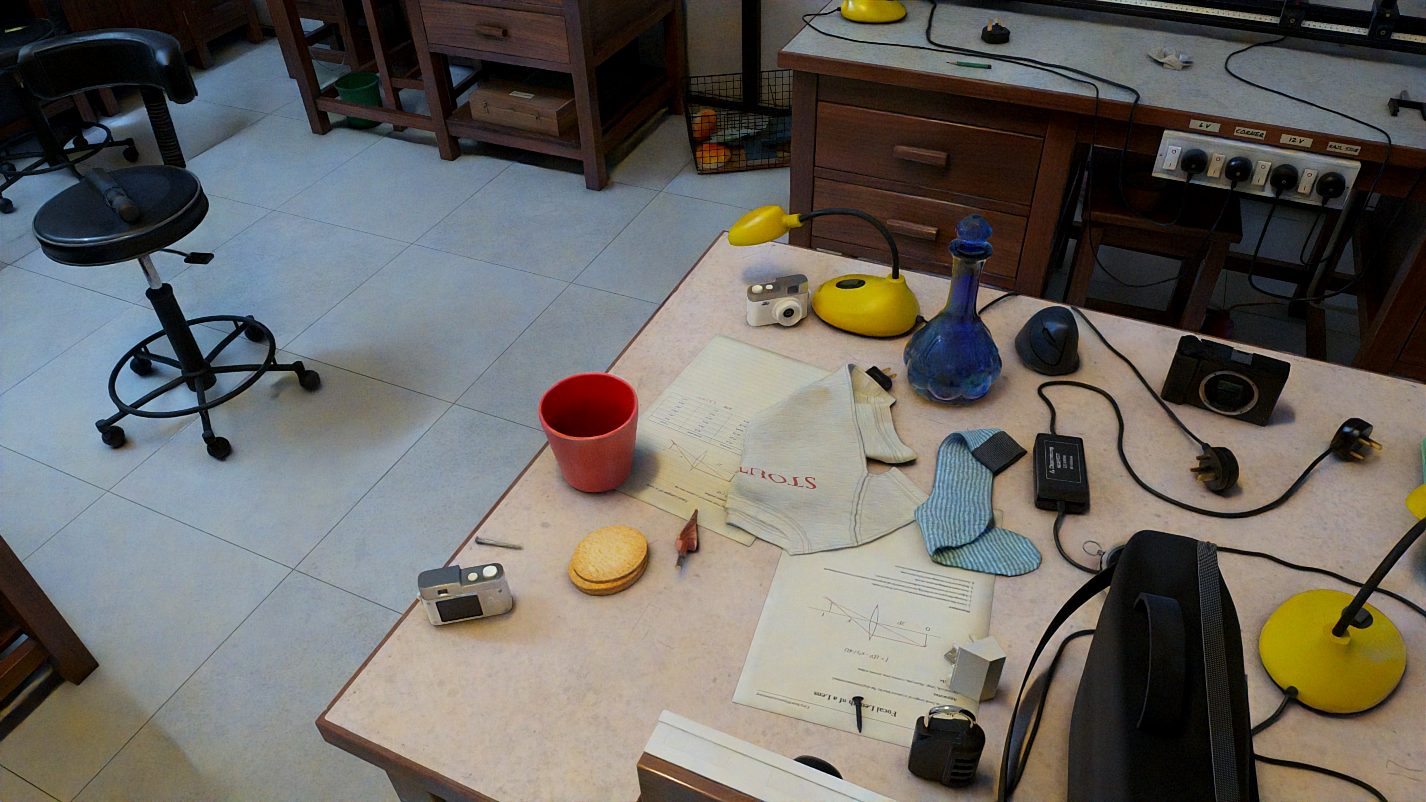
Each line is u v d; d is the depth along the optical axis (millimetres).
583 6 2968
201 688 1904
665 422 1145
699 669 890
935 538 974
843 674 880
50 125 3635
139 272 3070
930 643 902
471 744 839
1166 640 595
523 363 2653
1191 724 592
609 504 1049
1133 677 619
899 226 2124
